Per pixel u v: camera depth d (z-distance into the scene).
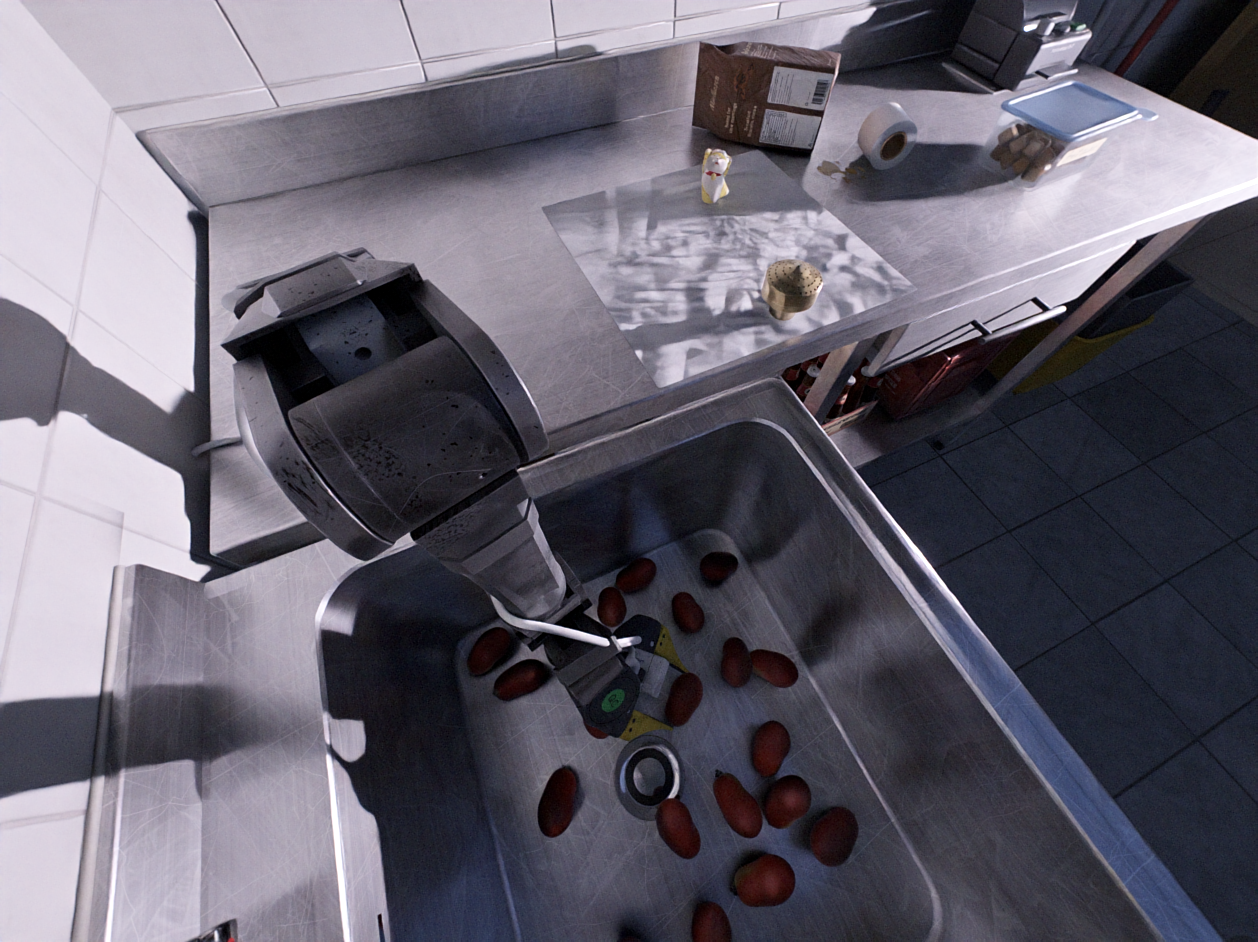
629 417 0.518
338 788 0.334
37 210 0.401
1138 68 1.259
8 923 0.226
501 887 0.513
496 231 0.646
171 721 0.325
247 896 0.301
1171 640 1.251
